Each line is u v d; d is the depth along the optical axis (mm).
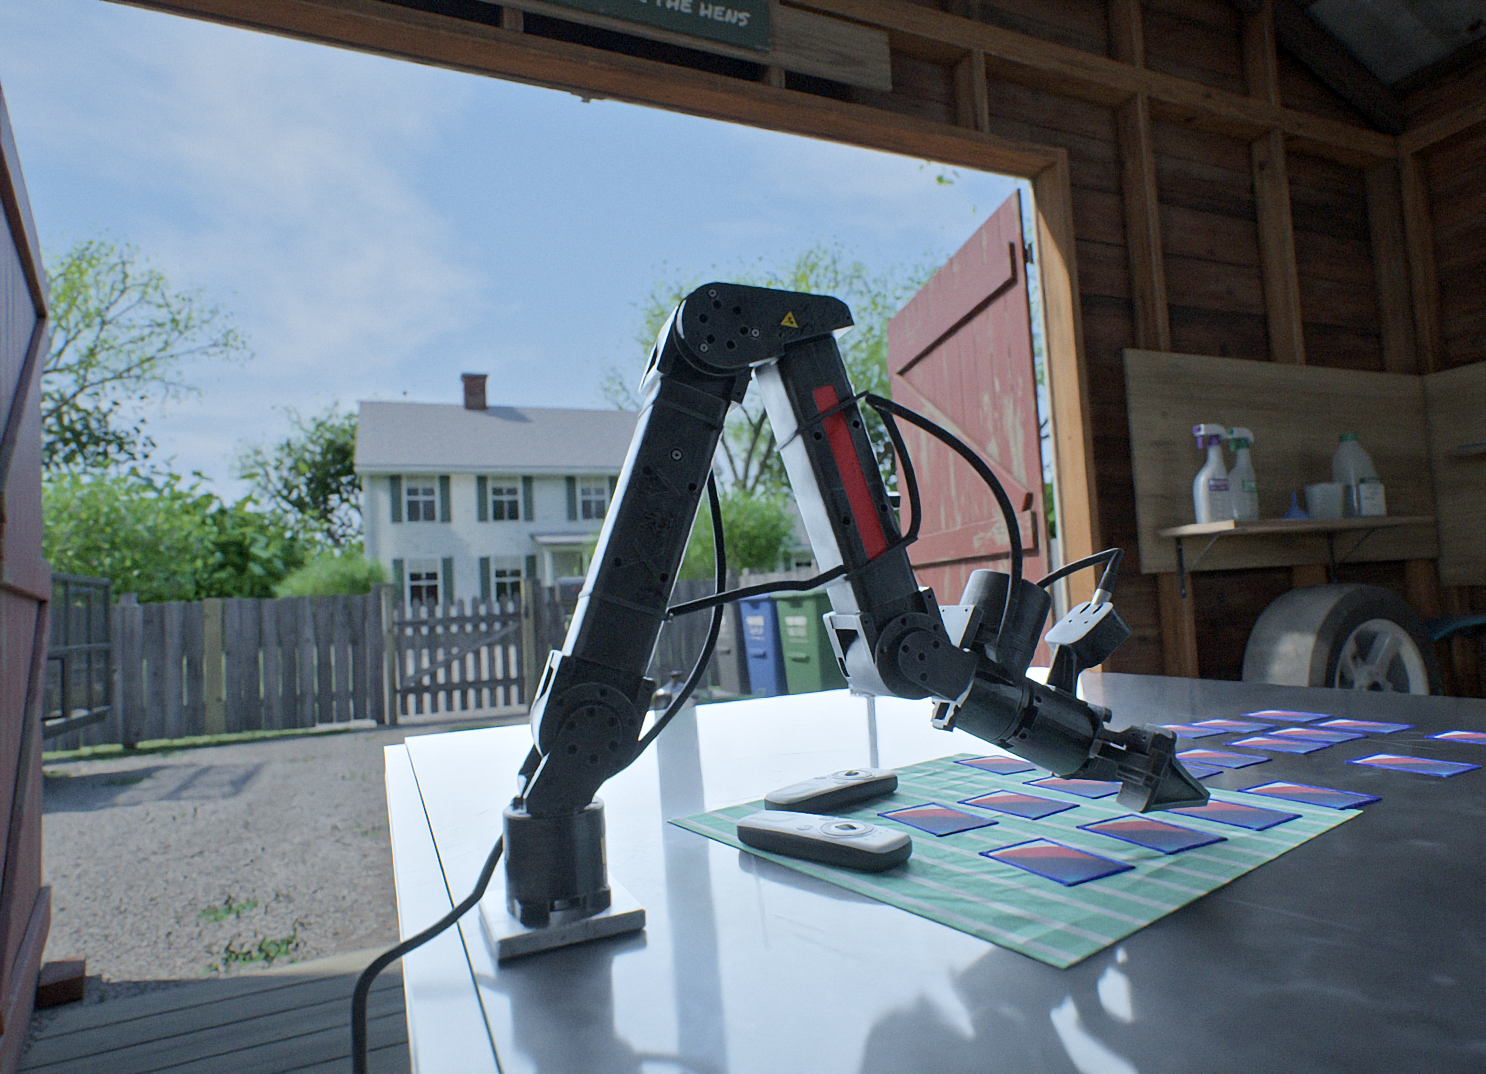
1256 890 481
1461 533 2769
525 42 1714
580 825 477
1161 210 2563
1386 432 2760
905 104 2203
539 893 467
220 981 2227
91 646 5482
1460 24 2723
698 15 1839
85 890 3109
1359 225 2964
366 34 1644
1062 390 2294
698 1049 343
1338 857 528
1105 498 2373
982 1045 334
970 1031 345
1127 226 2486
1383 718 994
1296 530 2397
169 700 6845
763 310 525
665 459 513
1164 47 2629
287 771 5366
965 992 379
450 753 1120
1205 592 2505
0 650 1592
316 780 5011
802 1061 330
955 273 2853
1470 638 2809
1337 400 2670
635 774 918
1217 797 682
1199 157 2650
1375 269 2966
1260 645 2225
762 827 607
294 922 2595
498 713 7923
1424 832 568
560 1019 375
